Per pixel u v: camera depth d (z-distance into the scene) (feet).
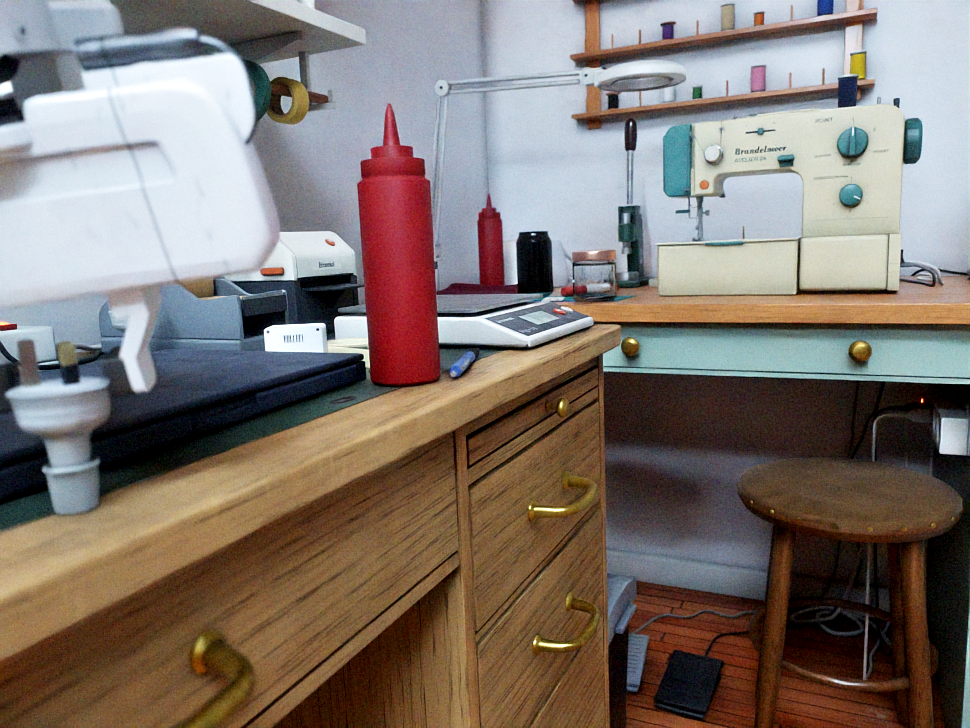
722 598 5.863
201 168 0.924
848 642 5.166
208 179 0.929
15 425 1.279
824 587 5.589
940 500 3.535
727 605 5.749
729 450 5.769
